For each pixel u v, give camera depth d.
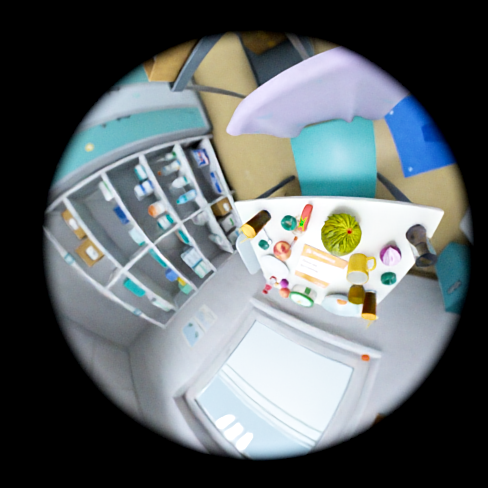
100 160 0.362
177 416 0.324
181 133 0.774
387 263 0.259
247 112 0.197
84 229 0.401
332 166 0.436
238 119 0.221
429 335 0.274
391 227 0.234
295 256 0.587
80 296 0.479
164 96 0.478
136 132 0.474
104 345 0.546
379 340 0.478
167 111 0.569
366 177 0.371
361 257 0.334
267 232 0.593
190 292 1.444
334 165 0.427
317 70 0.077
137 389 0.443
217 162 1.224
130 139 0.463
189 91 0.600
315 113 0.238
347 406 0.291
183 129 0.750
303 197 0.371
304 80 0.102
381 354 0.390
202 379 0.658
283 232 0.528
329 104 0.183
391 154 0.413
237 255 1.783
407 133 0.263
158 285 1.226
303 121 0.306
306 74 0.090
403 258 0.245
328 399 0.385
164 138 0.697
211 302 1.233
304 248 0.509
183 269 1.529
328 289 0.598
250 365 0.738
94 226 0.531
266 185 1.211
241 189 1.452
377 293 0.392
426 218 0.148
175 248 1.399
